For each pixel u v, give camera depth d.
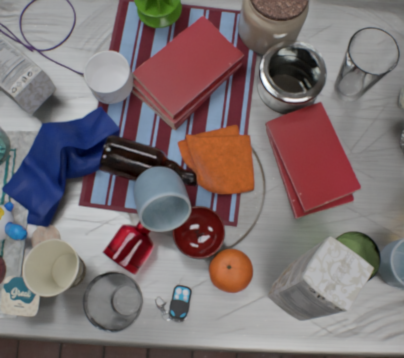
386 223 0.859
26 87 0.814
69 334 0.818
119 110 0.907
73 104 0.913
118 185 0.874
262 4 0.817
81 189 0.873
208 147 0.880
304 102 0.851
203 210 0.829
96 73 0.905
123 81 0.914
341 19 0.952
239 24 0.915
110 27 0.950
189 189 0.872
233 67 0.890
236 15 0.951
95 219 0.863
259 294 0.832
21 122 0.905
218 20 0.949
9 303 0.777
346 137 0.896
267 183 0.877
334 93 0.916
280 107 0.883
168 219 0.809
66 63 0.932
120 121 0.902
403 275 0.830
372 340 0.813
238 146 0.880
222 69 0.871
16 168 0.880
